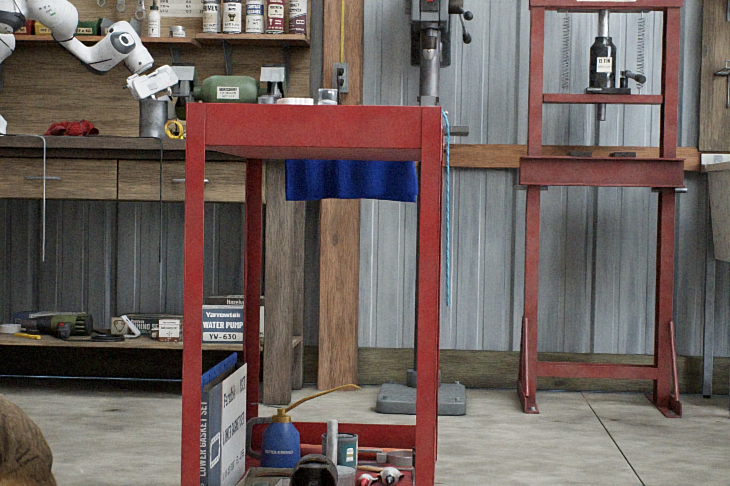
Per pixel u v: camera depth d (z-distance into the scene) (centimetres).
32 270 528.5
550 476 352.2
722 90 502.6
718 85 502.7
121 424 419.9
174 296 523.4
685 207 510.0
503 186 514.1
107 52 466.3
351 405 467.0
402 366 514.8
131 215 523.5
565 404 479.0
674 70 470.4
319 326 502.3
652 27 509.0
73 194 464.8
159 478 340.6
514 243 514.8
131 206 523.4
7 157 465.9
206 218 521.7
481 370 513.0
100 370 522.3
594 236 513.5
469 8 512.8
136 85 470.8
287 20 511.8
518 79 512.6
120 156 461.5
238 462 281.3
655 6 469.5
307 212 519.1
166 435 402.0
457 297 516.5
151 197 463.1
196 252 240.5
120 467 353.6
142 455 370.4
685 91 508.7
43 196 457.3
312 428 314.3
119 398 473.7
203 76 514.5
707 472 361.9
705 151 505.1
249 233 314.1
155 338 482.9
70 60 517.6
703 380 501.1
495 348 516.2
